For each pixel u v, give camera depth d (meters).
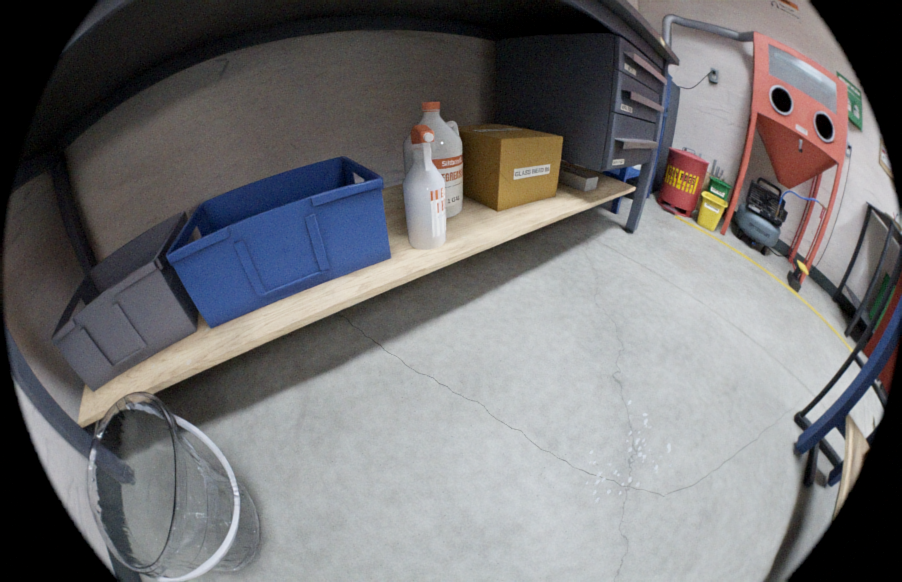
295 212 0.398
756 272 0.877
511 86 0.842
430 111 0.574
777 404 0.349
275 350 0.632
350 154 0.844
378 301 0.793
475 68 0.914
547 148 0.716
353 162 0.577
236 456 0.384
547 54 0.664
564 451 0.435
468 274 0.892
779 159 0.714
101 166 0.277
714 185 1.219
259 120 0.603
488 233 0.636
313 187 0.650
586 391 0.538
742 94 0.895
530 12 0.538
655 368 0.560
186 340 0.356
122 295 0.237
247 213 0.573
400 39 0.701
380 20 0.566
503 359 0.625
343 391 0.552
